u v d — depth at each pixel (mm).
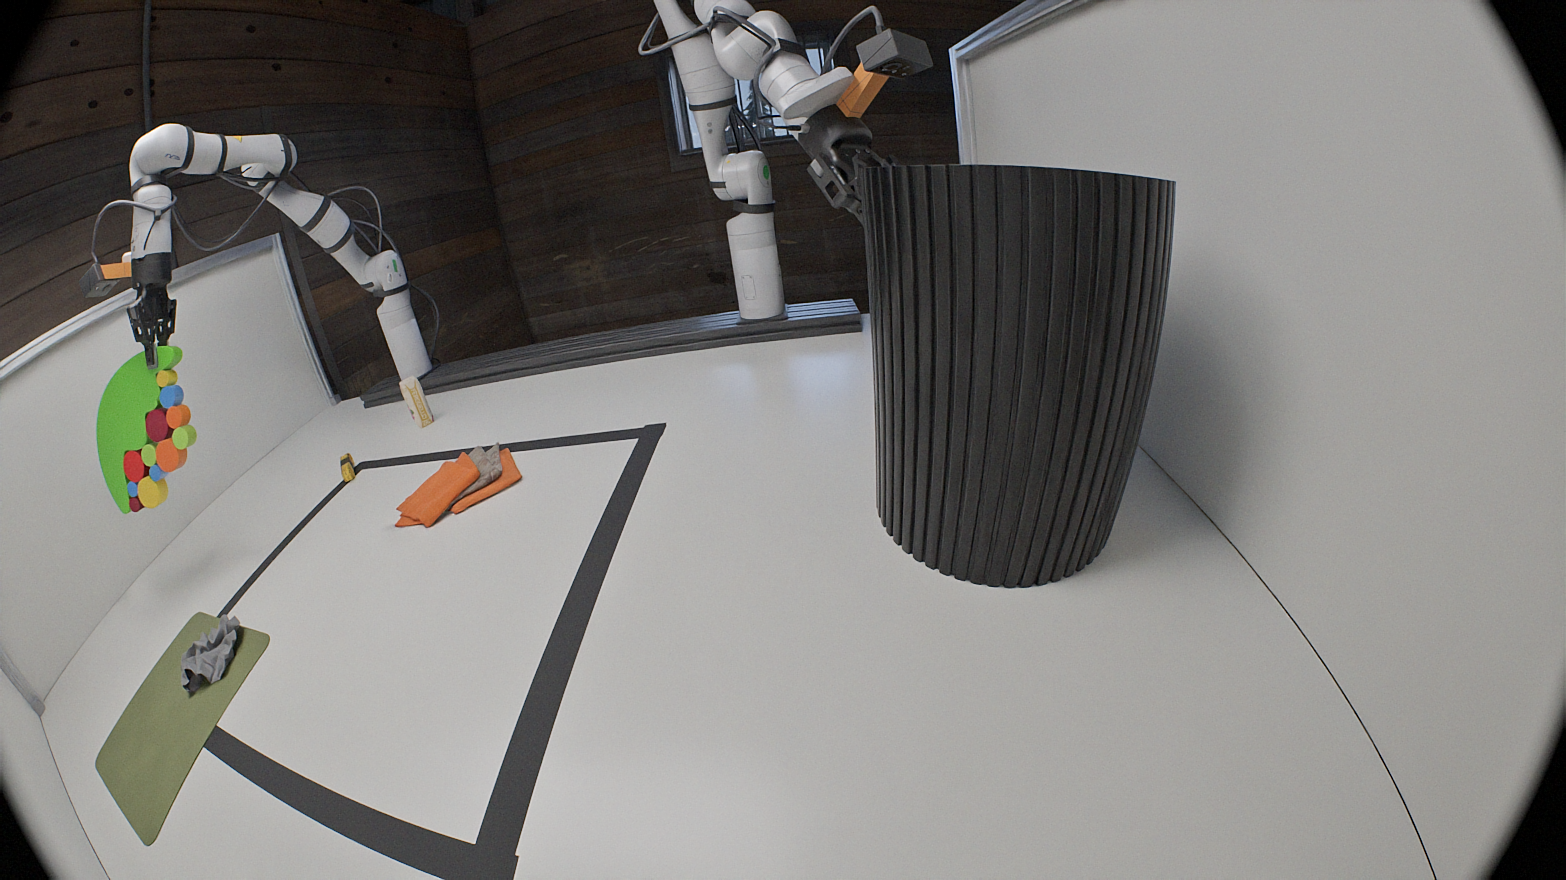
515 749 288
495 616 411
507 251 2942
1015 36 559
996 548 357
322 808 213
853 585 407
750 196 837
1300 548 252
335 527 572
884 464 428
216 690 284
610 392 857
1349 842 87
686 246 2949
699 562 456
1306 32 127
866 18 2172
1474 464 84
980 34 621
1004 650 322
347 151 1465
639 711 319
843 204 465
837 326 960
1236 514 339
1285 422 271
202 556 522
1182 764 202
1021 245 247
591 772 275
